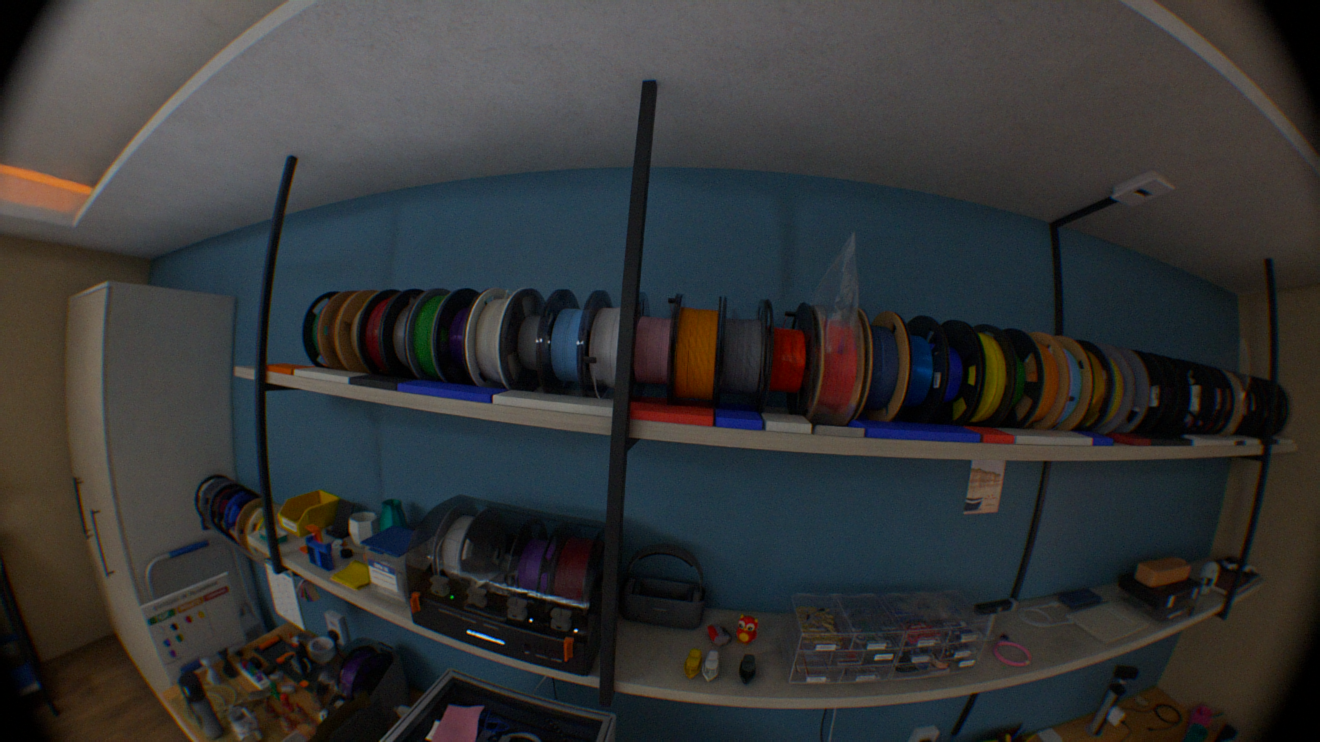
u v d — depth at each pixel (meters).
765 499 0.833
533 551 0.726
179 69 0.403
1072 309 0.707
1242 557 0.323
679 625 0.759
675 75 0.527
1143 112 0.265
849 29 0.372
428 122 0.643
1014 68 0.331
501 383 0.765
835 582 0.810
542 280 0.898
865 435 0.539
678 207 0.852
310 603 1.062
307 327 0.716
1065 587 0.703
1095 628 0.509
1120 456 0.448
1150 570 0.514
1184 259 0.556
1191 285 0.605
